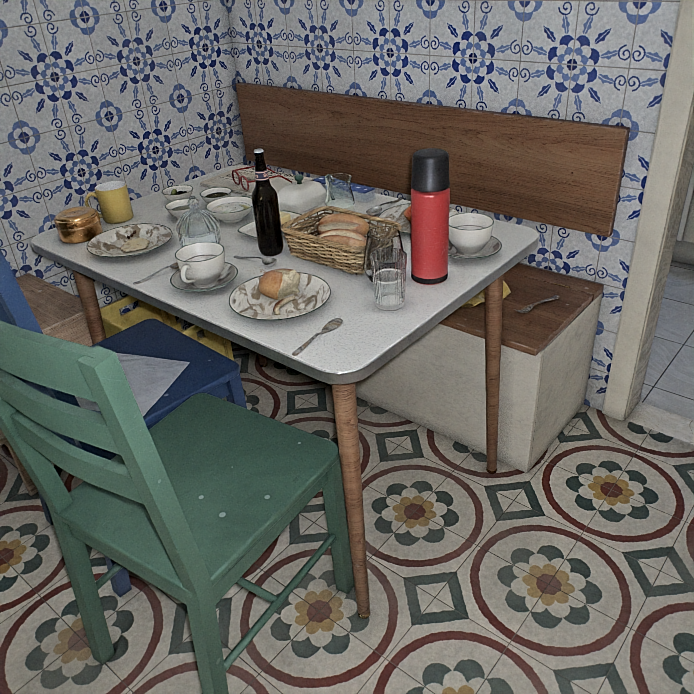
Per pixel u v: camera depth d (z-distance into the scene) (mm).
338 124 2289
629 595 1564
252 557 1224
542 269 2053
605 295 1960
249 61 2469
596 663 1425
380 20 2033
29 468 1202
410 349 2011
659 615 1515
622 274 1897
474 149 1990
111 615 1596
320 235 1484
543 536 1728
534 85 1815
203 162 2551
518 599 1571
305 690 1410
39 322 1835
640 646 1453
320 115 2323
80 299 1796
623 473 1907
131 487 989
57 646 1532
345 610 1572
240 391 1704
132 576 1691
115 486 1010
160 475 941
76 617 1596
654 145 1675
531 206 1953
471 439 2016
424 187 1242
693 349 2427
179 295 1375
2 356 917
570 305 1852
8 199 2027
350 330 1216
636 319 1916
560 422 2036
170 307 1351
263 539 1241
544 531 1742
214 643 1173
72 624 1580
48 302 1937
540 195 1918
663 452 1972
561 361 1854
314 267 1455
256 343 1203
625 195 1790
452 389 1971
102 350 820
